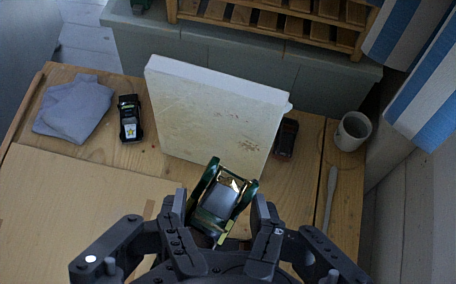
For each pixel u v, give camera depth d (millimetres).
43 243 508
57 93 616
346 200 573
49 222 522
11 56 1120
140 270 503
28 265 493
